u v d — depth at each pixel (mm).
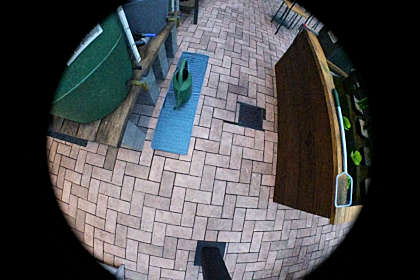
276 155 1150
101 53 311
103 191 853
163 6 568
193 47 1291
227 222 957
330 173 573
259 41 1506
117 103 556
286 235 996
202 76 1203
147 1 456
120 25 359
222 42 1378
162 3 541
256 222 989
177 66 1155
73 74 265
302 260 952
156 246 830
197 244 872
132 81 538
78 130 525
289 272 908
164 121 1049
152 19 585
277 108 1272
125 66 482
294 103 995
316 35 797
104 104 479
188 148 1041
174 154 1013
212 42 1353
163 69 1021
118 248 768
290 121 1025
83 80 304
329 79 659
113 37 329
